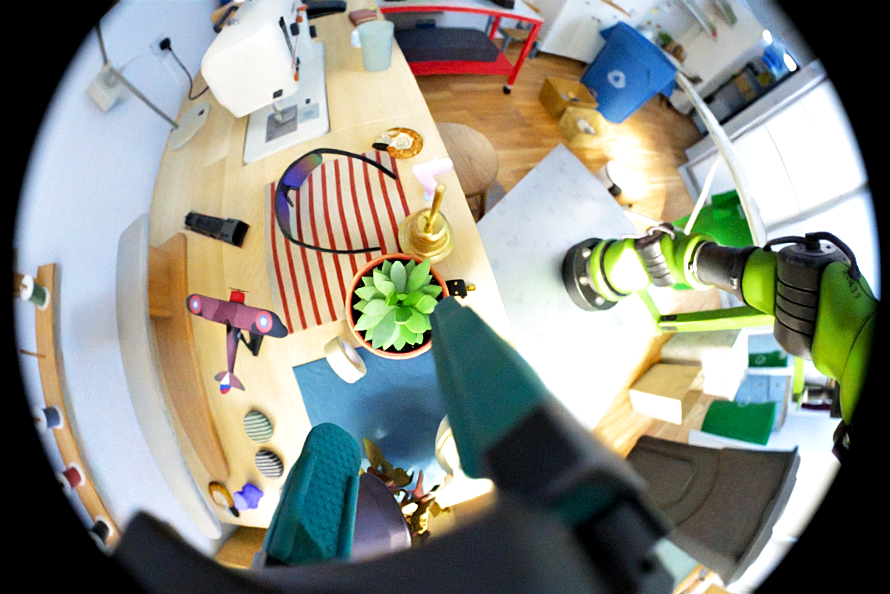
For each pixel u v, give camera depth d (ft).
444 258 1.072
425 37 3.155
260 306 0.911
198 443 0.669
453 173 1.149
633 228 1.907
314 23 1.267
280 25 0.481
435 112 4.037
